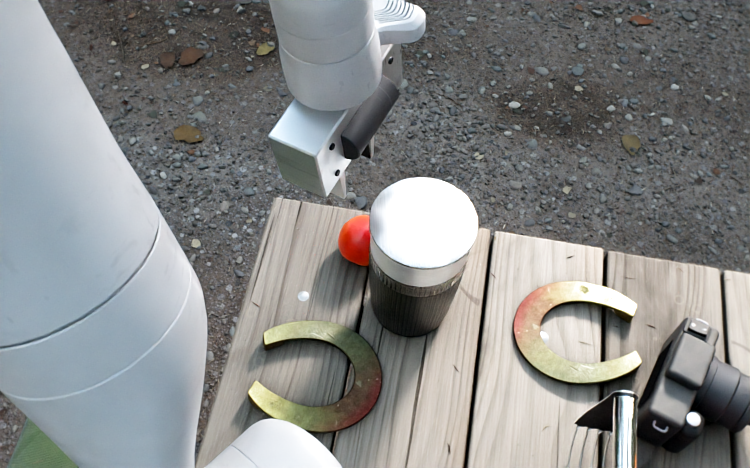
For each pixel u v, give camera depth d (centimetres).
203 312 33.9
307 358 83.0
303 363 82.7
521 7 223.6
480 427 79.5
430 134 198.9
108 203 28.0
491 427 79.5
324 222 91.9
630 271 89.3
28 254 26.1
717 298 87.8
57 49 26.5
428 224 71.3
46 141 25.5
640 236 184.1
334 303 86.4
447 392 81.4
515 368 82.9
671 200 189.4
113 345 29.4
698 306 87.2
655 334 85.3
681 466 77.9
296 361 82.8
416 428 79.3
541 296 86.5
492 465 77.5
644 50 215.8
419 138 198.2
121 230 28.6
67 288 27.4
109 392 30.4
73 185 26.6
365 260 86.1
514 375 82.5
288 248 89.9
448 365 82.9
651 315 86.5
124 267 28.8
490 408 80.6
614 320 86.1
